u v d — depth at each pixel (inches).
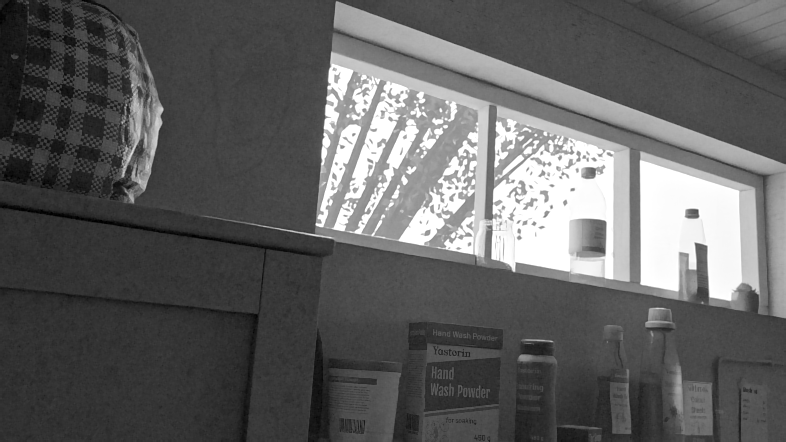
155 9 41.52
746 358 66.77
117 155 26.61
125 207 21.54
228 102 43.11
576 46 60.59
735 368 66.07
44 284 20.29
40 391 20.13
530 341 47.31
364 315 46.03
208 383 22.67
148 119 28.51
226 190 42.26
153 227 22.03
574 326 55.85
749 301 70.30
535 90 60.83
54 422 20.21
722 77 71.70
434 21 52.64
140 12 41.02
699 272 66.24
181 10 42.35
